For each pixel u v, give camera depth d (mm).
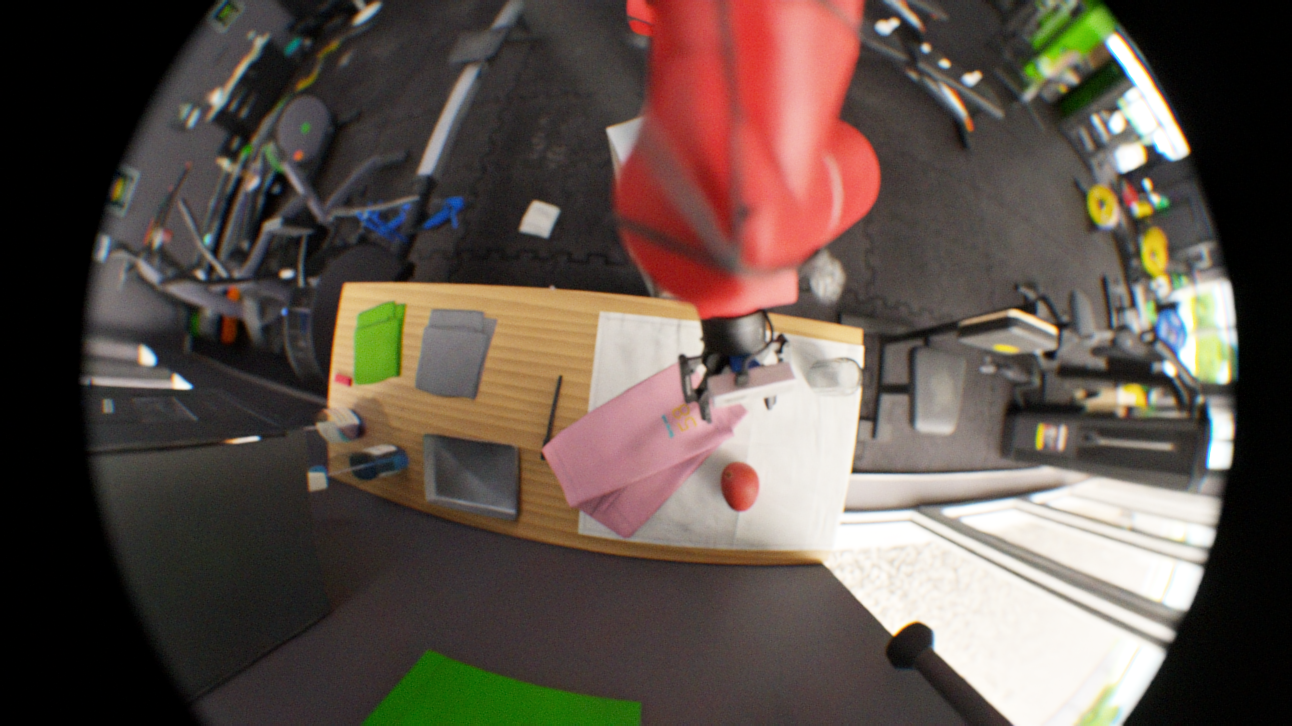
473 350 614
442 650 269
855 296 1535
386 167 1564
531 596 430
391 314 620
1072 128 1434
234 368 1519
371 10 1639
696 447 600
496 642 313
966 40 1654
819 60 101
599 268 1537
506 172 1556
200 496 99
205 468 111
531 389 620
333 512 467
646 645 361
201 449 109
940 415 1041
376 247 940
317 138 1365
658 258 184
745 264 150
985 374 1524
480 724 180
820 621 412
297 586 197
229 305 1055
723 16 83
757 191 130
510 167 1557
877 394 1461
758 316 365
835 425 617
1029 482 1449
